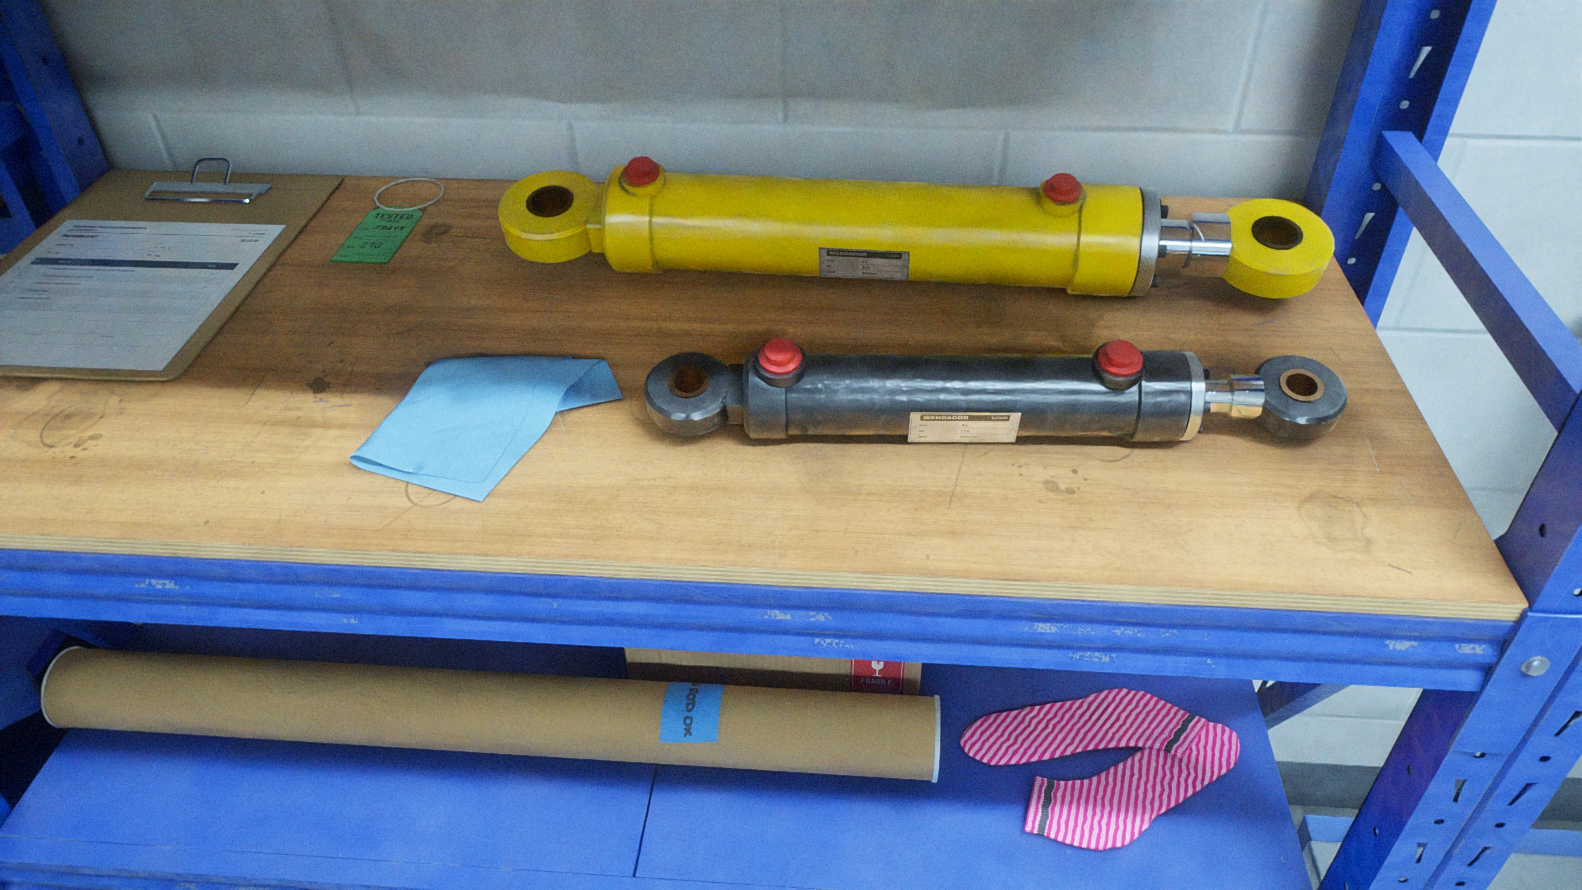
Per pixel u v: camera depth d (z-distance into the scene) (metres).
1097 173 1.051
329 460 0.759
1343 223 1.038
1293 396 0.737
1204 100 1.000
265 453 0.765
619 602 0.708
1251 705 1.080
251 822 0.994
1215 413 0.788
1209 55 0.975
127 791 1.020
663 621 0.711
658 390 0.750
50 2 1.022
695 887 0.943
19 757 1.366
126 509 0.723
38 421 0.794
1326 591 0.658
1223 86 0.991
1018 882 0.944
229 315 0.893
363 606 0.724
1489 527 1.284
